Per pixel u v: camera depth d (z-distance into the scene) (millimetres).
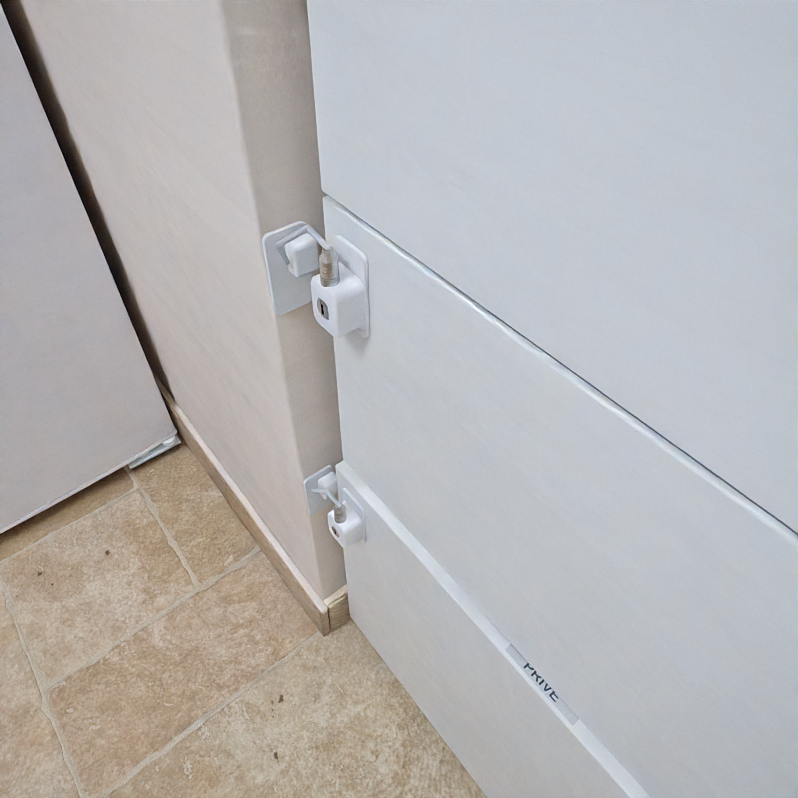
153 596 792
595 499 256
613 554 264
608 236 189
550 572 316
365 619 685
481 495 337
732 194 153
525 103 190
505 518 327
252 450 625
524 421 271
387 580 539
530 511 303
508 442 290
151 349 864
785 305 155
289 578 753
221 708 703
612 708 331
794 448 172
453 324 280
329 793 647
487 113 204
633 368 206
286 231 341
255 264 359
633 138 167
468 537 377
